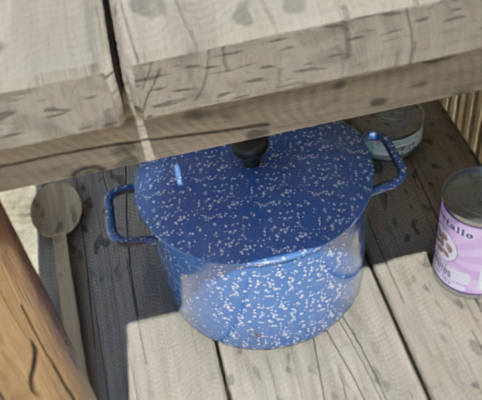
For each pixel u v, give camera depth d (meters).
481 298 0.732
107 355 0.727
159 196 0.663
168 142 0.337
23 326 0.433
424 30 0.289
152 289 0.779
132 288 0.783
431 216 0.814
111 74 0.274
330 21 0.278
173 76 0.279
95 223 0.854
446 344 0.701
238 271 0.621
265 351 0.714
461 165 0.864
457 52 0.300
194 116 0.330
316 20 0.277
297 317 0.679
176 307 0.749
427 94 0.350
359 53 0.290
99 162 0.336
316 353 0.707
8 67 0.273
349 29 0.281
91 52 0.275
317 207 0.633
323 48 0.285
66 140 0.324
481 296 0.730
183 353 0.721
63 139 0.323
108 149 0.332
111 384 0.704
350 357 0.701
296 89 0.331
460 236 0.680
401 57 0.296
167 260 0.671
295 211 0.630
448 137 0.900
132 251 0.819
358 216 0.632
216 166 0.675
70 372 0.494
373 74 0.335
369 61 0.294
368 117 0.888
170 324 0.746
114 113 0.284
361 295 0.749
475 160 0.868
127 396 0.694
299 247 0.611
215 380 0.697
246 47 0.277
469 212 0.671
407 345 0.709
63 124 0.283
